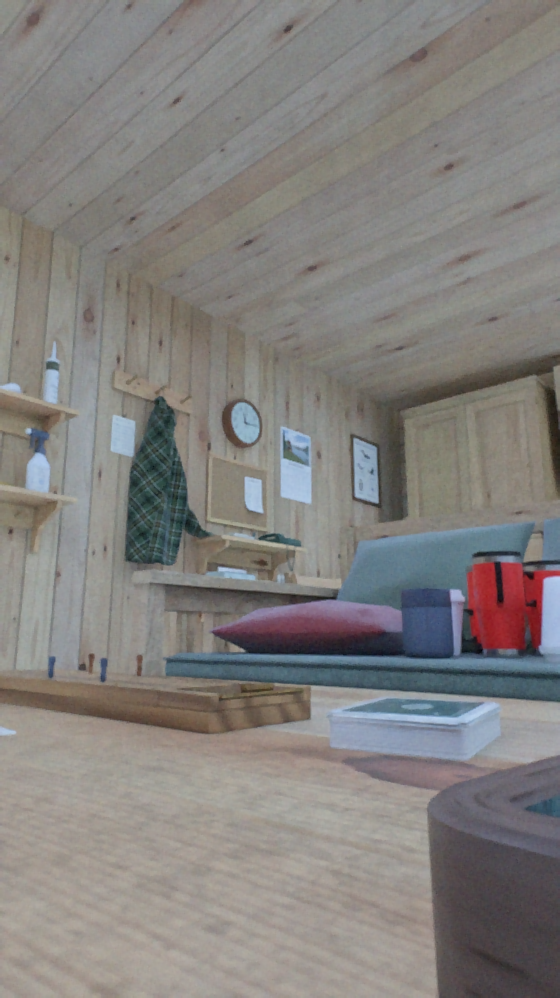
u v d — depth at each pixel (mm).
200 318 3341
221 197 2504
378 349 3809
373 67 1947
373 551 1852
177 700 354
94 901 125
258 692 362
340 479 4125
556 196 2508
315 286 3128
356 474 4260
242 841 160
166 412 2925
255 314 3398
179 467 2886
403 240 2771
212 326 3403
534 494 3612
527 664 892
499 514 1770
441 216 2617
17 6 1775
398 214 2603
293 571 3617
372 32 1841
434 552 1680
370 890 130
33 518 2446
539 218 2636
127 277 3005
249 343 3618
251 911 120
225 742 307
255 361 3635
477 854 56
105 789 214
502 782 73
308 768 247
